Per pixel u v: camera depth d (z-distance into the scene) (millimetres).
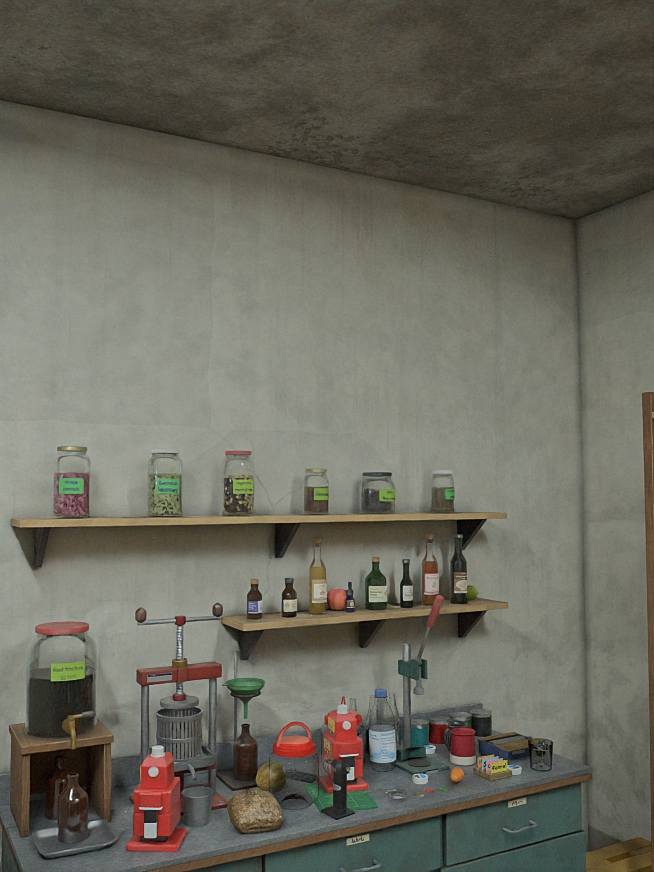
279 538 2898
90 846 2113
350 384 3121
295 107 2645
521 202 3515
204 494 2820
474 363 3409
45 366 2596
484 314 3450
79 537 2613
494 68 2398
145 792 2130
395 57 2339
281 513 2952
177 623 2492
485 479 3398
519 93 2550
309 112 2681
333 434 3073
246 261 2948
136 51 2300
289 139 2887
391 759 2750
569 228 3716
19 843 2173
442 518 3036
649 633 2814
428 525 3250
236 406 2896
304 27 2185
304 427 3017
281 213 3027
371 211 3215
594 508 3590
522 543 3471
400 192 3286
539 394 3568
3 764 2463
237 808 2272
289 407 2993
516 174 3205
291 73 2428
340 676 3024
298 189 3067
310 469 2879
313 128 2799
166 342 2789
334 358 3095
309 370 3042
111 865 2048
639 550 3367
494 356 3462
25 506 2541
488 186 3332
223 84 2493
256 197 2983
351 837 2359
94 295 2683
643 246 3398
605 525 3531
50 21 2146
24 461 2548
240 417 2900
